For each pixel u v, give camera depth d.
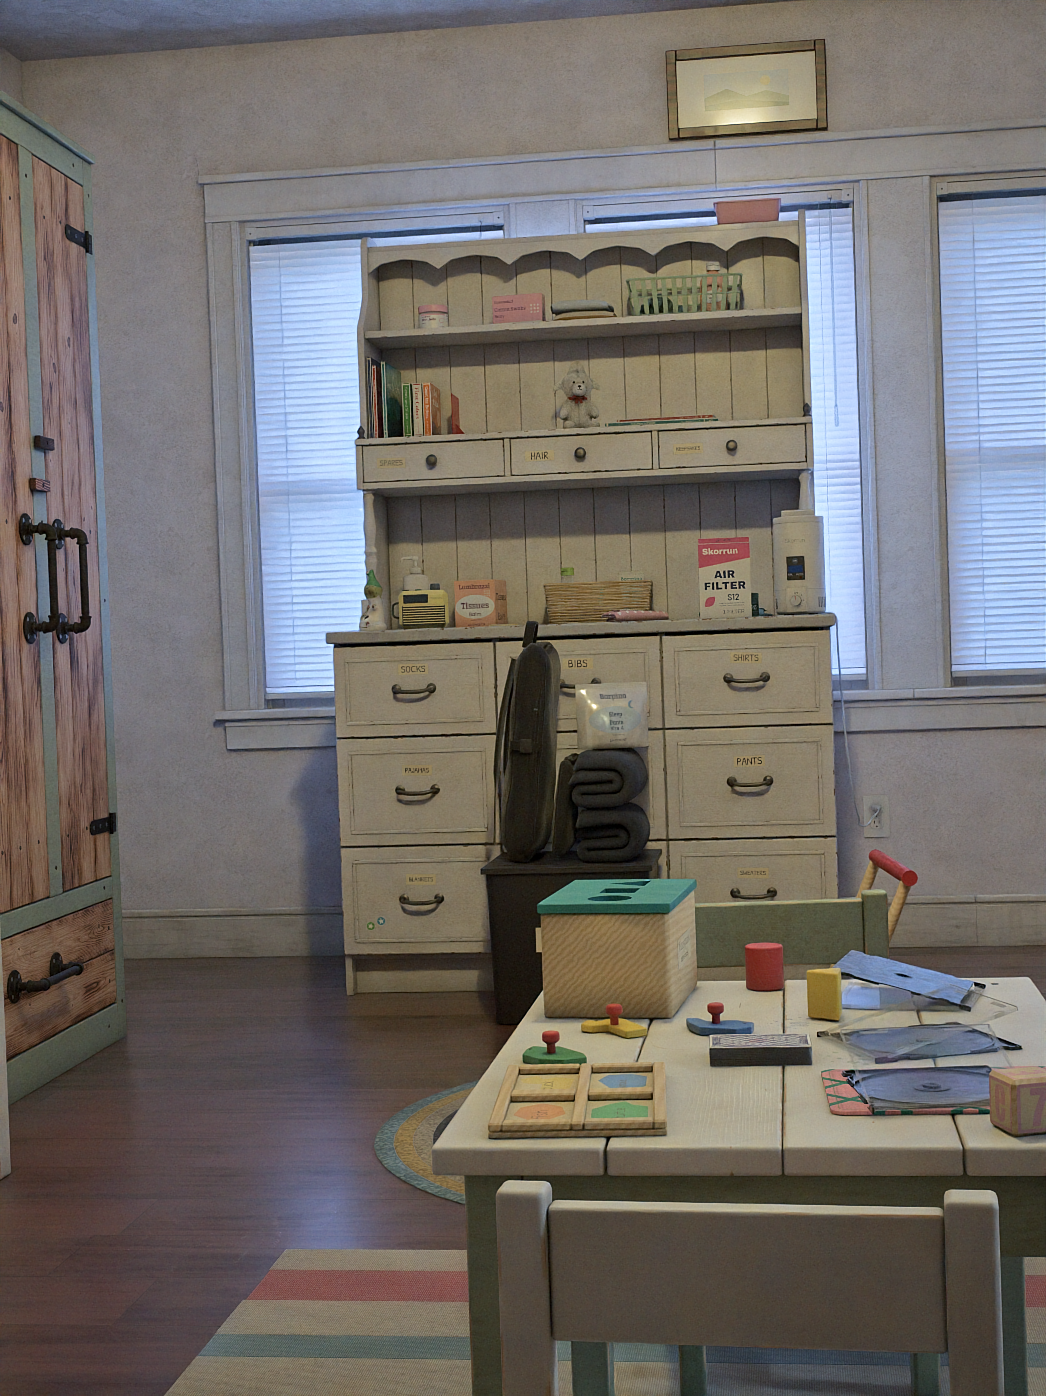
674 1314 1.131
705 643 4.704
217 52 5.496
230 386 5.503
